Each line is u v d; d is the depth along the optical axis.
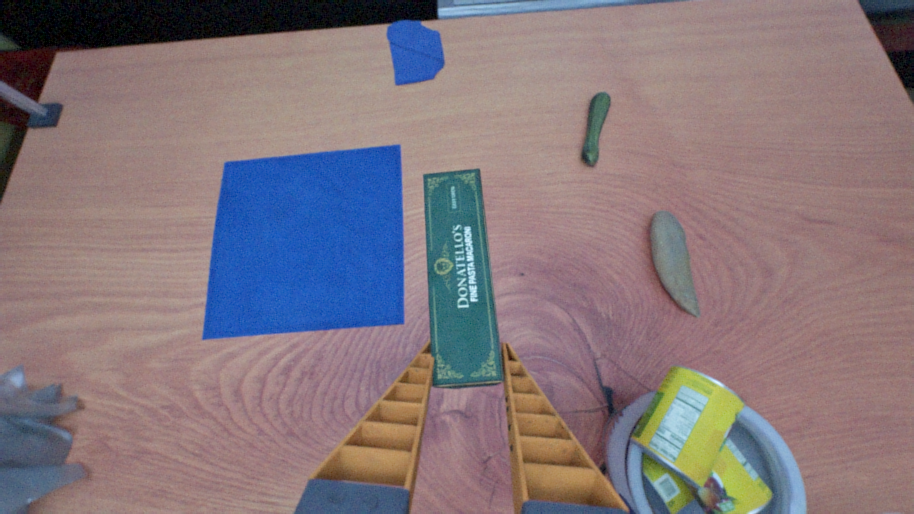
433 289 0.199
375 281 0.651
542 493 0.131
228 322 0.640
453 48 0.807
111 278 0.678
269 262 0.671
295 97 0.787
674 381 0.399
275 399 0.598
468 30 0.821
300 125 0.763
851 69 0.742
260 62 0.822
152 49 0.850
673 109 0.732
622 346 0.598
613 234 0.658
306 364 0.613
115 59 0.847
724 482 0.395
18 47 1.648
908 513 0.510
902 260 0.619
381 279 0.651
